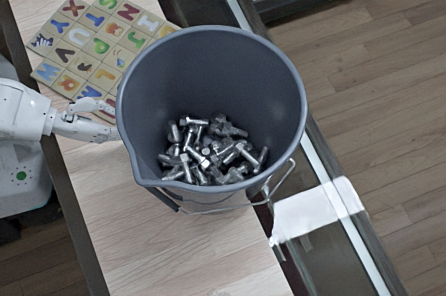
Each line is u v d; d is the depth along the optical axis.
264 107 1.175
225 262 1.173
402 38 2.557
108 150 1.261
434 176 2.303
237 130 1.232
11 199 1.855
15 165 1.854
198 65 1.140
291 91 1.051
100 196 1.219
